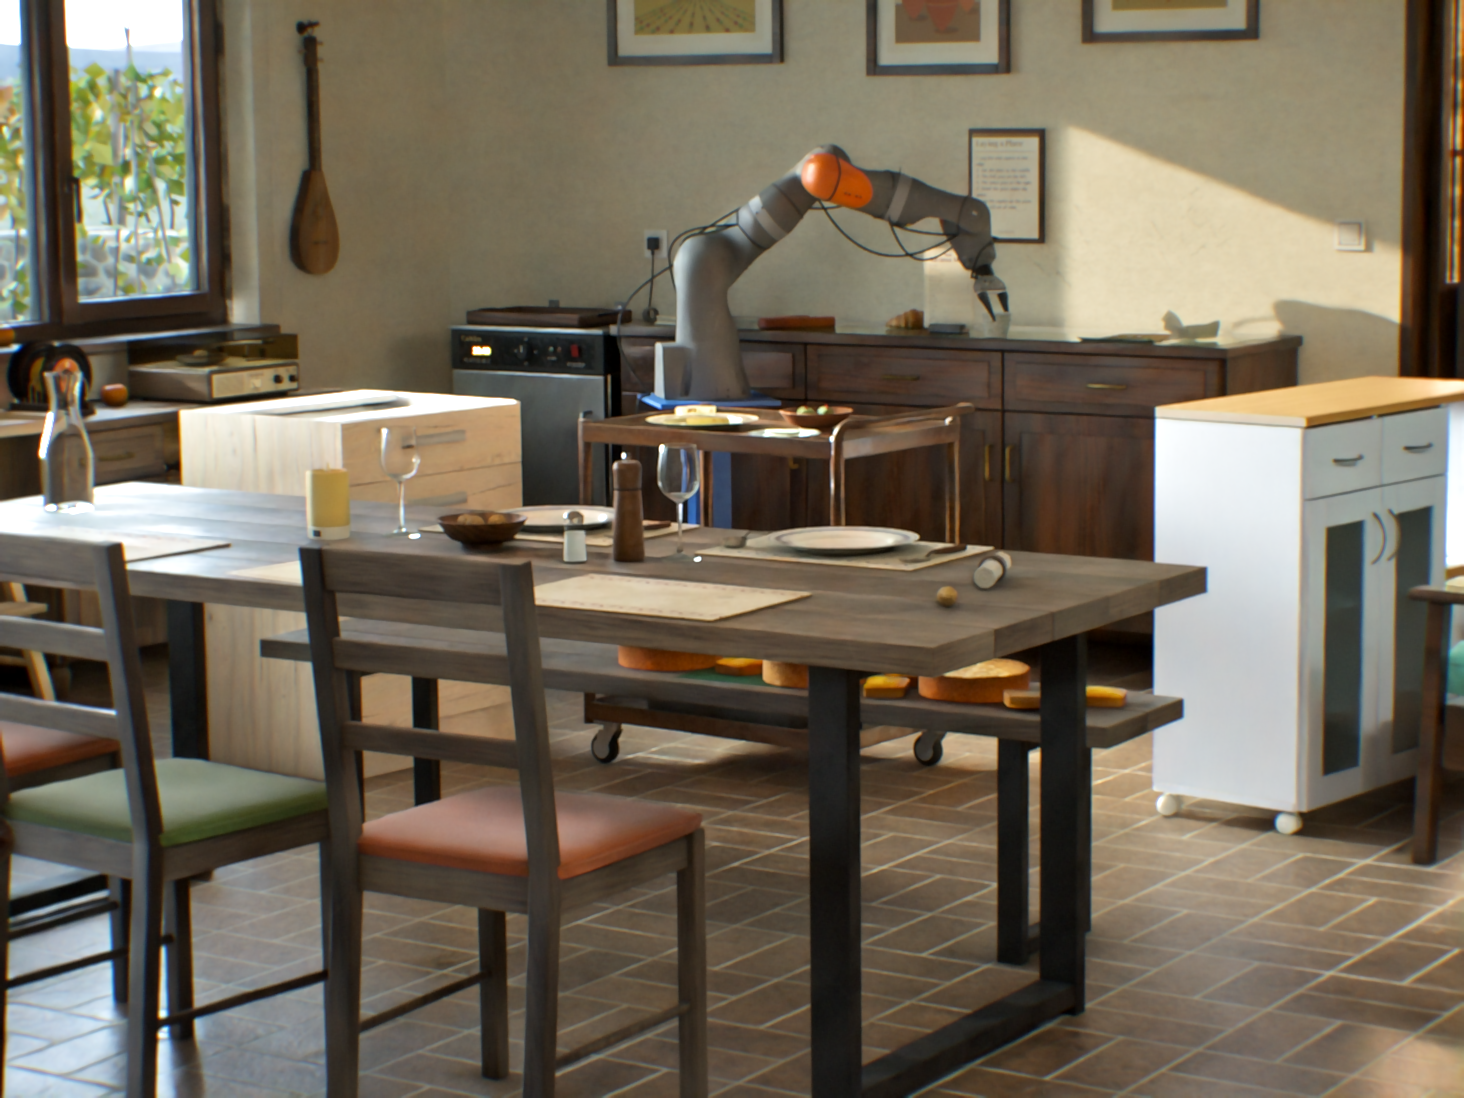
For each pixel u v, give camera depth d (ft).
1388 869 20.900
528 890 14.908
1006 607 15.951
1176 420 22.067
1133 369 27.431
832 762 15.492
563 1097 16.320
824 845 15.575
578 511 17.581
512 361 31.231
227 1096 16.396
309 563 15.064
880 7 30.173
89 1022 17.742
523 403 31.220
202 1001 18.132
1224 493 21.879
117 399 28.346
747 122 31.177
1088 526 27.848
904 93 30.177
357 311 32.229
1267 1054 16.918
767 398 28.746
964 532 28.538
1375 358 27.912
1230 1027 17.413
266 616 24.152
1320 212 28.030
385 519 19.536
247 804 16.064
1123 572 17.058
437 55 33.009
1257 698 21.889
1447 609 20.730
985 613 15.765
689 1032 15.946
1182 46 28.559
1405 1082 16.416
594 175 32.255
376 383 32.550
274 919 19.932
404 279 32.809
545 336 30.976
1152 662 28.574
